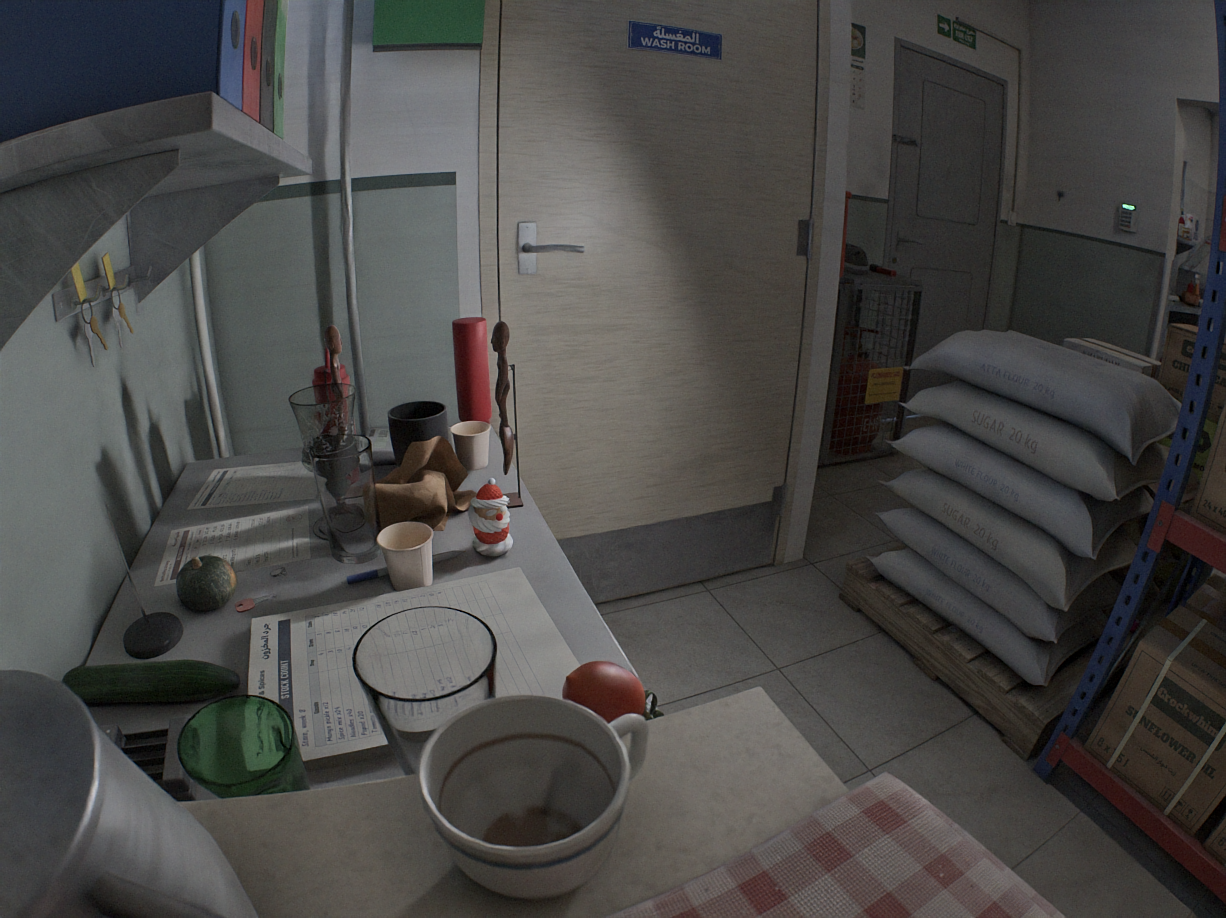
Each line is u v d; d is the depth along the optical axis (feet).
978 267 10.944
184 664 1.492
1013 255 11.242
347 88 3.483
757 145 4.952
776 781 0.929
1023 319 11.501
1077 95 8.937
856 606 6.004
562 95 4.234
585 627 2.019
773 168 5.086
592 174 4.558
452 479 2.742
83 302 1.745
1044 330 11.047
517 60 4.009
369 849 0.767
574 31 4.062
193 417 3.317
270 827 0.766
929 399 4.936
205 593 1.853
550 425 5.205
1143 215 8.389
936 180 9.818
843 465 9.390
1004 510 4.449
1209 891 2.426
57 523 1.558
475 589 2.114
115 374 2.176
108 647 1.645
